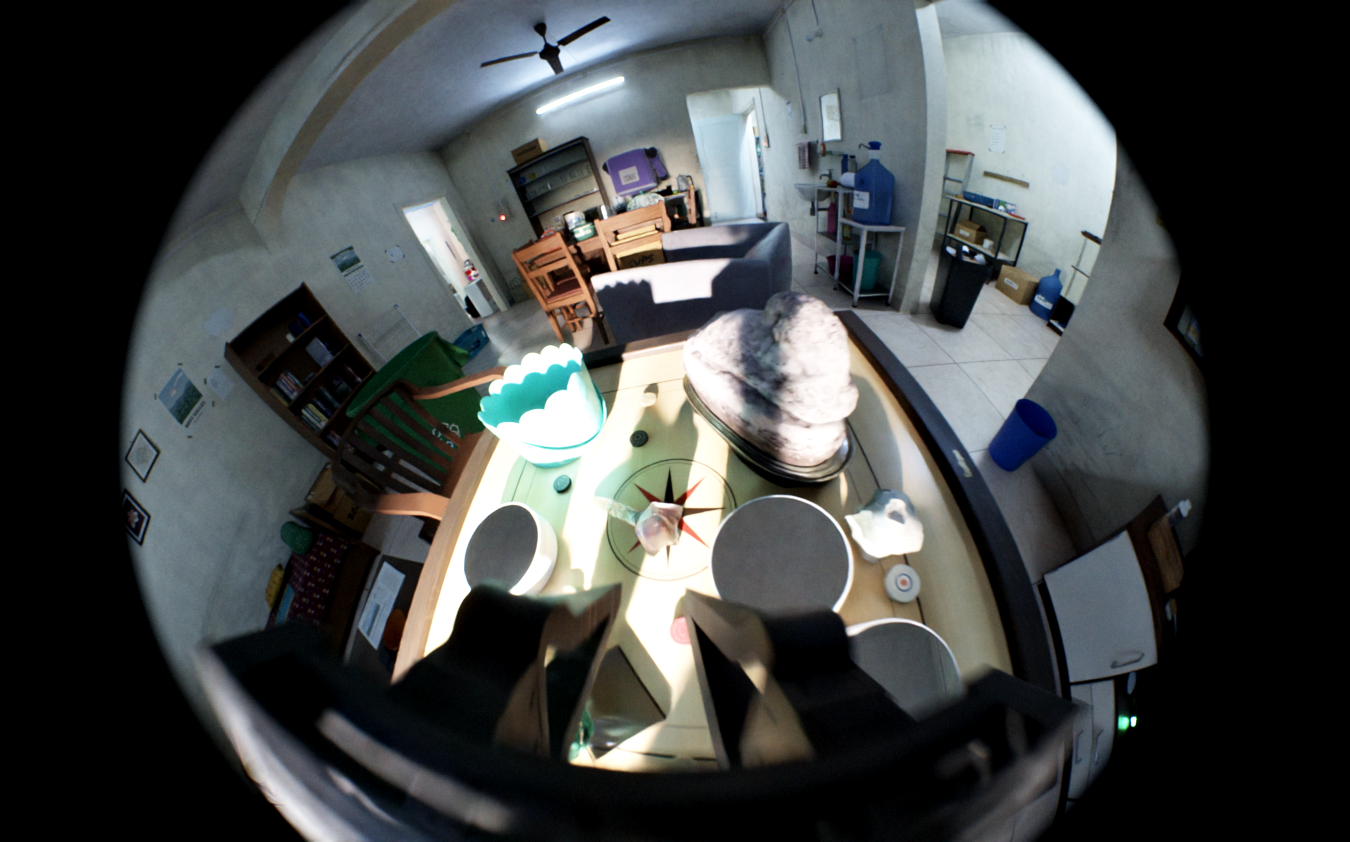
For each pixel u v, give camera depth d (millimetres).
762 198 4291
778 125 2143
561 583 314
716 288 816
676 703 208
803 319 222
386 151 1368
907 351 1305
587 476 415
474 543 331
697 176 2808
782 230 913
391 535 1375
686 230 1235
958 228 1728
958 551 212
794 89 1455
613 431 463
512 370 456
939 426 292
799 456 278
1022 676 98
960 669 143
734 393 311
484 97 1476
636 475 394
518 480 446
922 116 592
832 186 1457
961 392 1033
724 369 337
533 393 503
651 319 1025
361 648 498
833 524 244
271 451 949
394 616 525
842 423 272
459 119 1663
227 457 595
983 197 1249
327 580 894
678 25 1072
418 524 1374
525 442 380
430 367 1011
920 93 492
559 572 324
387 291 1952
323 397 1317
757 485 338
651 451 416
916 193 965
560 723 50
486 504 429
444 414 1119
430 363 1010
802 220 2670
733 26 1096
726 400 326
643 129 2326
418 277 2314
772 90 1801
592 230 1789
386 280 1917
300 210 812
